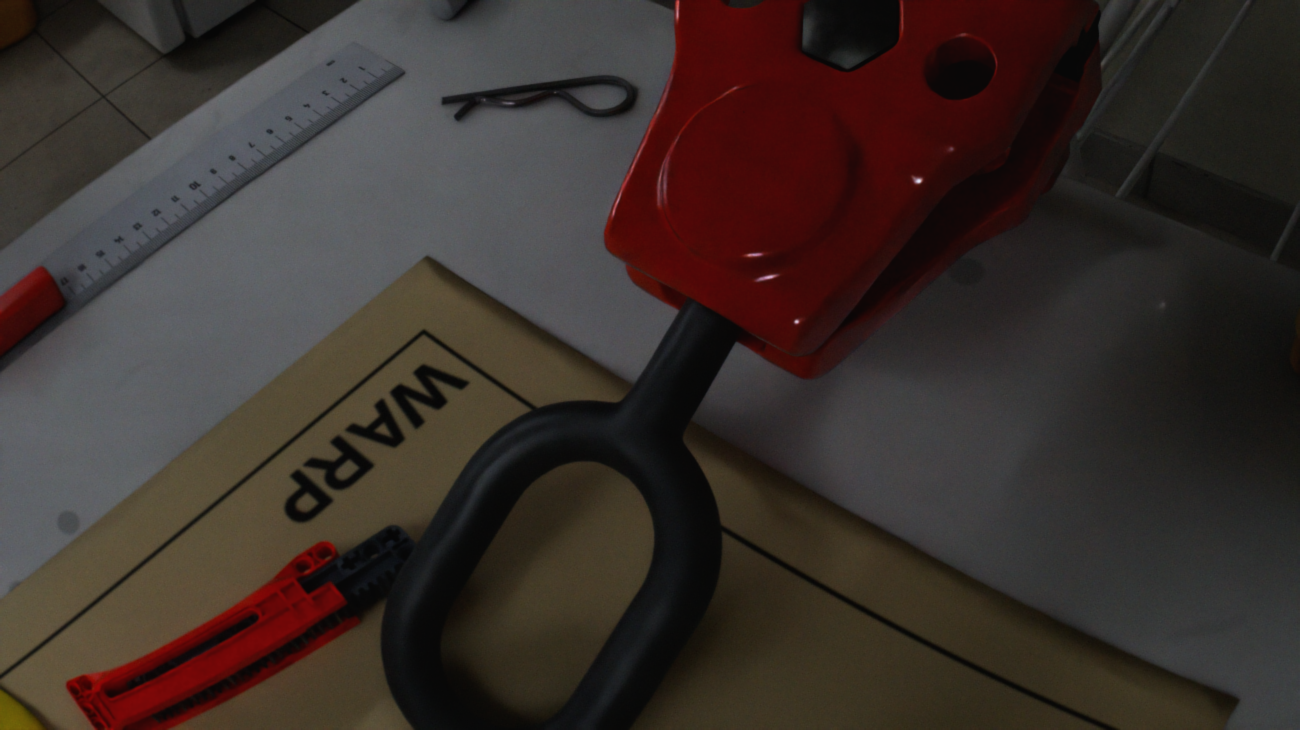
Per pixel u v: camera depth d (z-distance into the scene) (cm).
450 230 43.7
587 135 47.8
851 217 30.2
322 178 45.8
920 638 30.6
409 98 49.7
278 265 42.0
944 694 29.1
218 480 34.1
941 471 35.3
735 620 31.2
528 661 30.0
